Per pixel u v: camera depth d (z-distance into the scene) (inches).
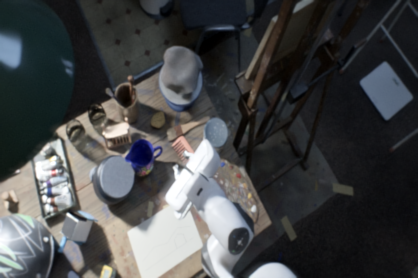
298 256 84.23
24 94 19.50
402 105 100.09
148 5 99.93
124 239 52.69
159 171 57.02
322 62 68.61
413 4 114.13
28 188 54.15
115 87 94.00
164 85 54.86
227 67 99.67
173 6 104.32
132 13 102.45
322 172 91.93
